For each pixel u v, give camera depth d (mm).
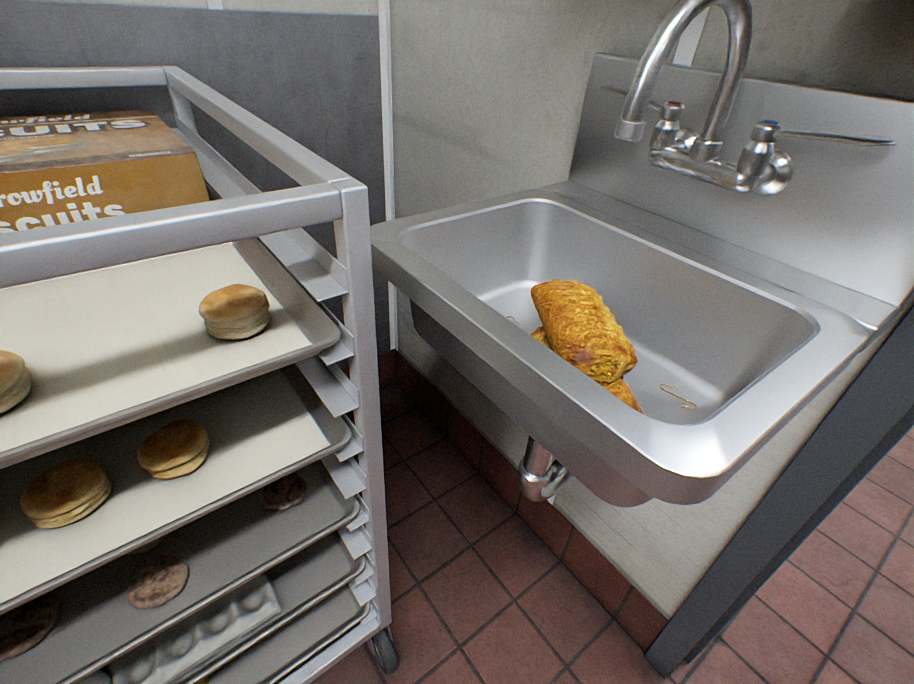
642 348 587
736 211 543
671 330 553
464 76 864
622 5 597
